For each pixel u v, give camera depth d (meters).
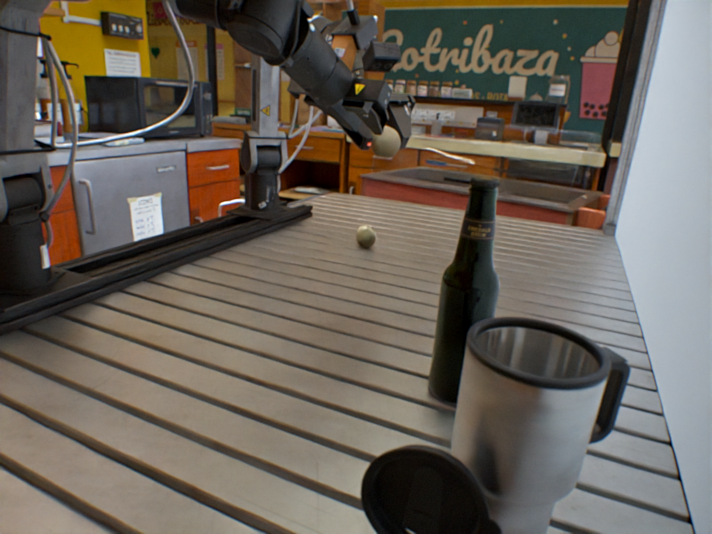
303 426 0.447
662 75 0.947
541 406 0.270
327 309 0.702
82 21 2.054
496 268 0.926
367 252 0.978
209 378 0.513
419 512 0.317
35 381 0.487
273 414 0.461
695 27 0.706
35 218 0.612
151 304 0.683
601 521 0.357
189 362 0.541
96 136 1.788
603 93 4.172
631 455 0.430
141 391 0.483
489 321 0.336
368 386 0.521
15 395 0.462
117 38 2.238
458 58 4.610
